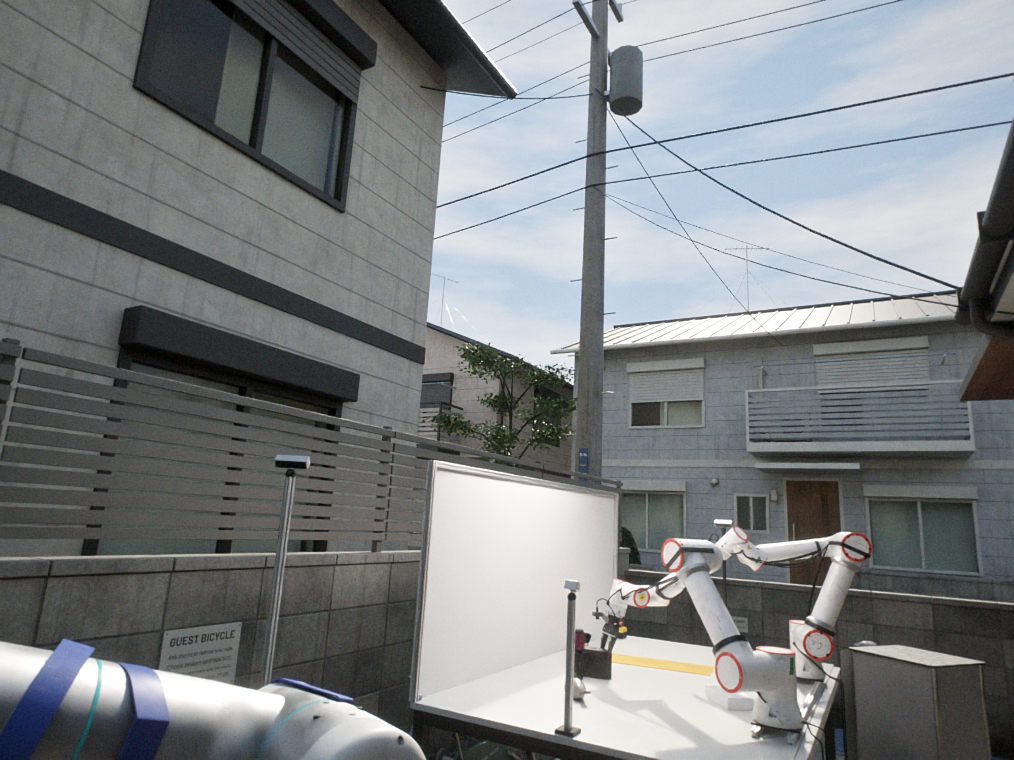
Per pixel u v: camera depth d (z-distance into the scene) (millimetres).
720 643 2061
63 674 479
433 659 2270
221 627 2438
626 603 2653
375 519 3329
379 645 3186
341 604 2982
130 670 521
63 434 2042
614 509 3882
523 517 2901
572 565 3320
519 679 2530
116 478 2174
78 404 2085
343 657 2974
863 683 3406
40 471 1979
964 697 3180
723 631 2089
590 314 7243
